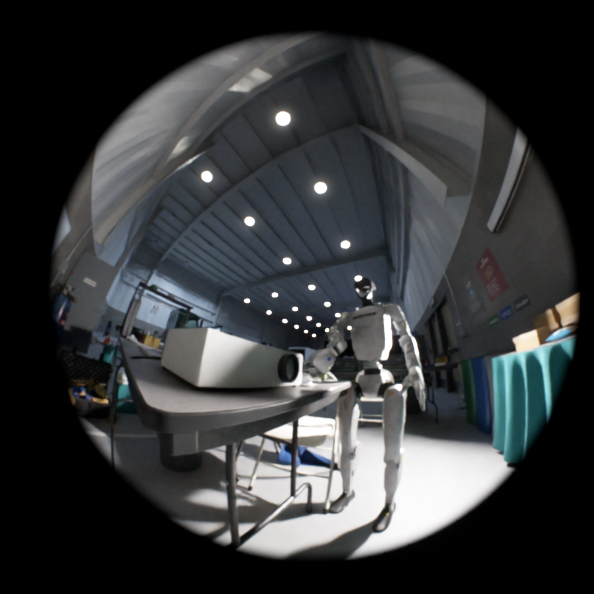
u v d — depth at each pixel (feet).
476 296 5.219
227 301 68.019
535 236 1.608
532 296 2.025
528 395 0.932
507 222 2.514
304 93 11.437
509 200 2.024
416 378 1.422
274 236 37.855
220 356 0.684
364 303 2.861
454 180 4.495
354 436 1.916
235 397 0.603
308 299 71.121
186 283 50.550
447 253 8.324
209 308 59.137
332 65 7.627
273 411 0.596
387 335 2.425
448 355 9.490
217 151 18.117
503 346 3.338
